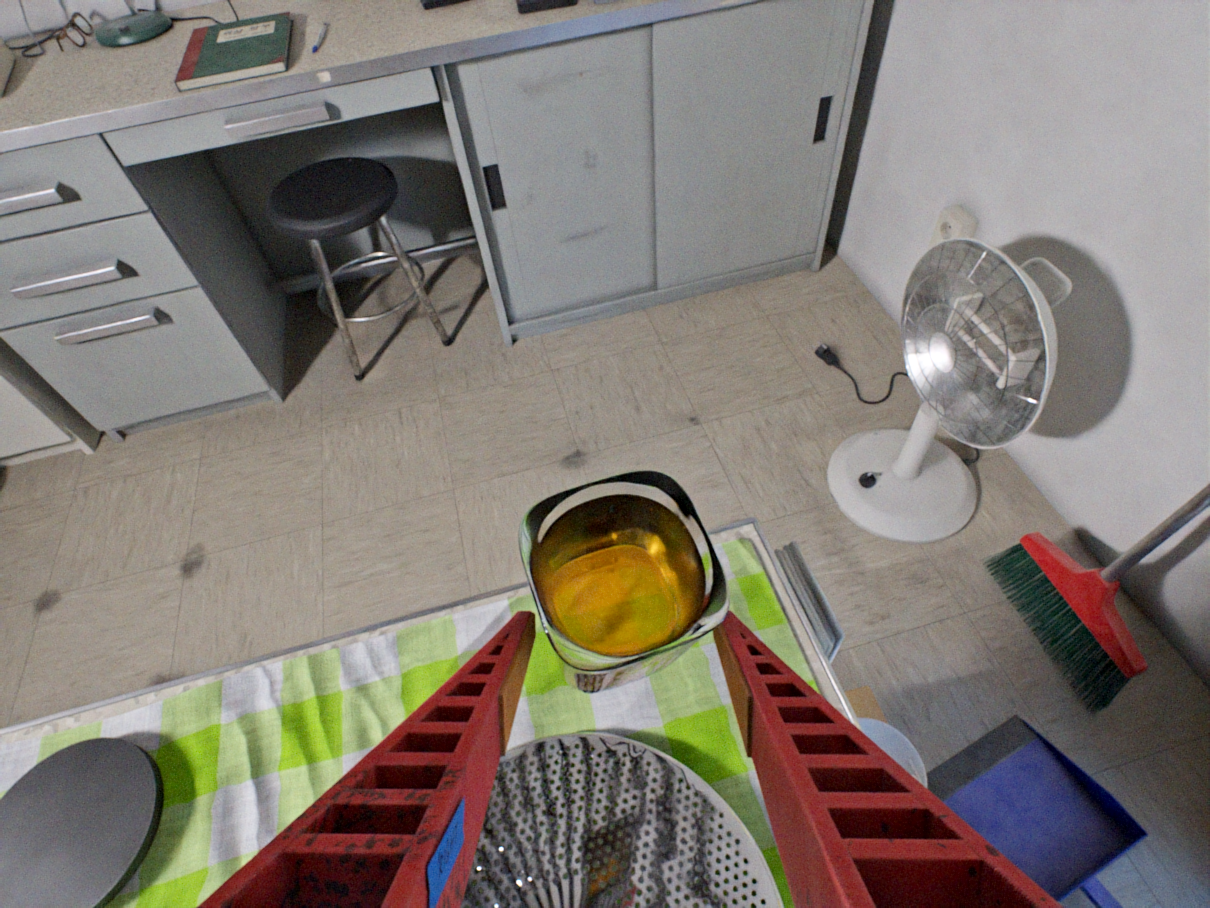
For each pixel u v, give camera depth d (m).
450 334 1.883
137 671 1.330
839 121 1.585
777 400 1.629
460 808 0.101
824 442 1.539
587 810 0.268
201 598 1.421
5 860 0.280
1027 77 1.183
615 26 1.271
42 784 0.298
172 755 0.308
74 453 1.718
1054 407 1.316
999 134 1.275
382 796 0.099
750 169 1.619
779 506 1.442
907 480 1.391
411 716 0.124
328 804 0.097
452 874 0.097
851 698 0.992
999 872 0.082
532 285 1.729
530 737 0.300
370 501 1.543
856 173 1.764
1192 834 1.020
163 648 1.356
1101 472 1.247
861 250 1.835
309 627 1.358
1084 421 1.254
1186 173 0.966
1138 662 1.052
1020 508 1.391
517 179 1.505
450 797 0.099
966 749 1.118
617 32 1.332
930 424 1.266
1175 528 0.961
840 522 1.406
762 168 1.626
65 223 1.287
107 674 1.332
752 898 0.249
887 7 1.485
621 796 0.272
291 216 1.484
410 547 1.456
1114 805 1.020
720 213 1.691
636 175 1.574
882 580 1.317
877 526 1.369
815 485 1.468
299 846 0.089
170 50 1.319
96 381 1.557
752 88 1.469
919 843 0.087
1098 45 1.043
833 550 1.367
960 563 1.326
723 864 0.256
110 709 0.325
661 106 1.446
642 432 1.603
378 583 1.408
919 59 1.430
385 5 1.376
